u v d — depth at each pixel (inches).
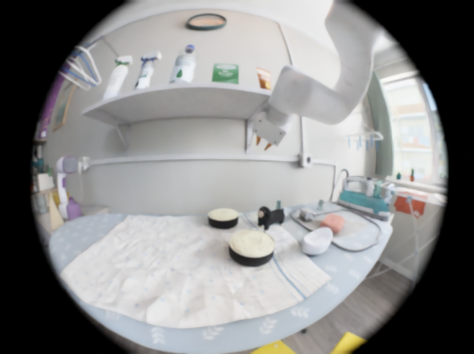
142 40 10.74
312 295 3.63
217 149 19.82
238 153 20.70
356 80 3.67
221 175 20.51
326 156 25.80
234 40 16.83
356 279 3.30
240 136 20.41
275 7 11.32
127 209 16.92
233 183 21.15
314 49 21.80
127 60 7.49
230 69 11.22
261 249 7.02
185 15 11.23
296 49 20.42
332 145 26.08
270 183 22.79
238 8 13.09
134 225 9.67
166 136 17.53
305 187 25.06
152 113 13.61
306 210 13.03
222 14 13.70
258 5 11.52
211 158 19.32
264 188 22.62
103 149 14.10
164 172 18.21
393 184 21.77
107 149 14.44
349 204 15.55
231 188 21.18
